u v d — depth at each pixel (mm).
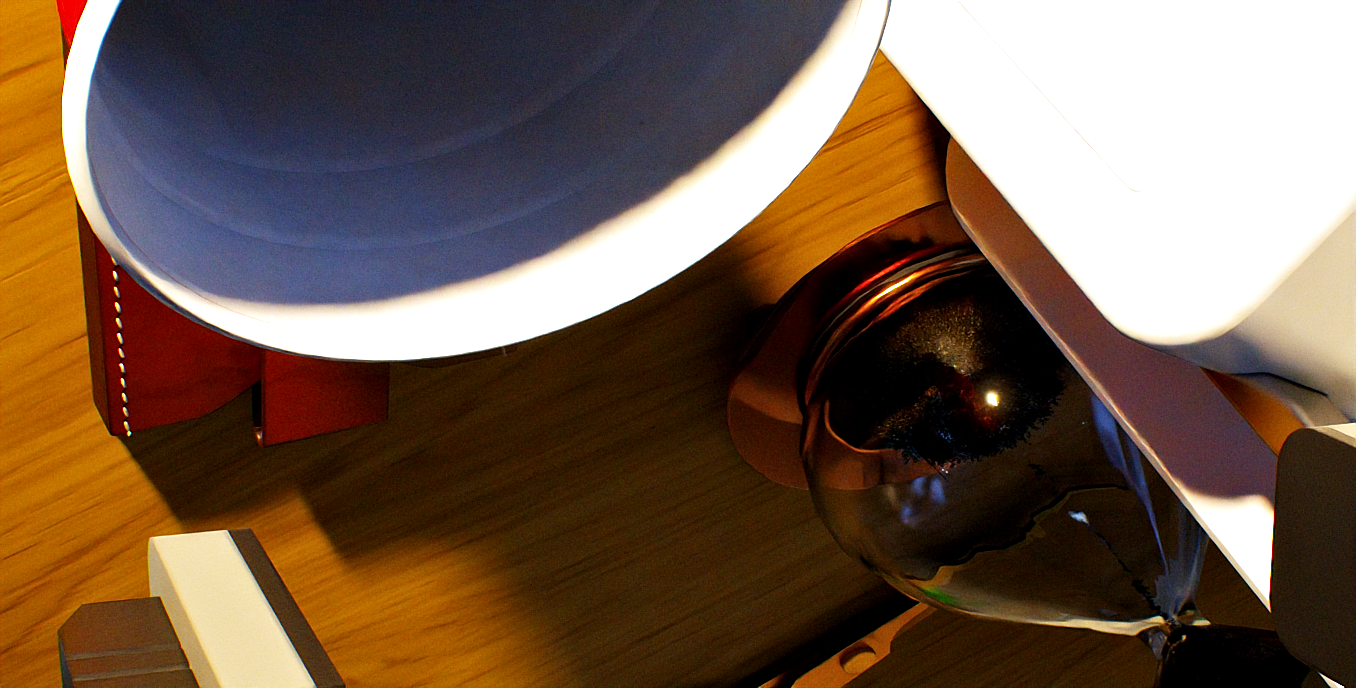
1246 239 304
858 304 436
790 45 257
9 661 428
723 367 453
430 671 483
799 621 527
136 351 376
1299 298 306
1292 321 308
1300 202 299
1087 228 325
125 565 423
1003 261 405
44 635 427
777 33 258
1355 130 296
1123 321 316
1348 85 299
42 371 383
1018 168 338
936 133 431
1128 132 325
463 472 443
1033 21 345
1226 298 304
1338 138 298
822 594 523
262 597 159
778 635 527
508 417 438
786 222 431
